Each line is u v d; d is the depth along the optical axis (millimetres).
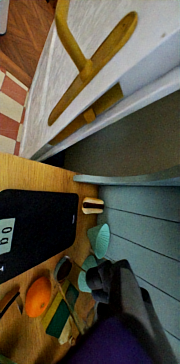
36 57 960
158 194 267
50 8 1105
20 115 831
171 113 294
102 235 352
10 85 764
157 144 313
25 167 186
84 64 108
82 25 190
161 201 260
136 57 72
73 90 141
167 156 288
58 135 190
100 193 425
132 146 378
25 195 170
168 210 245
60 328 196
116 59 88
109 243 356
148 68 75
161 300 221
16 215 156
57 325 191
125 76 83
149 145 331
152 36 64
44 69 393
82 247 325
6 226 143
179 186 236
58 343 216
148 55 67
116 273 70
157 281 235
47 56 389
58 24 79
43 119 274
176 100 288
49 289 174
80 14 209
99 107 119
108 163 454
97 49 106
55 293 225
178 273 210
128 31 76
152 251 256
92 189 397
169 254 228
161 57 67
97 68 103
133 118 391
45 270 208
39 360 171
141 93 92
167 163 285
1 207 140
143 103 95
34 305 146
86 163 577
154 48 63
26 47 870
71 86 148
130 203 322
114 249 338
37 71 614
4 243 139
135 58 73
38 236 186
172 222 235
